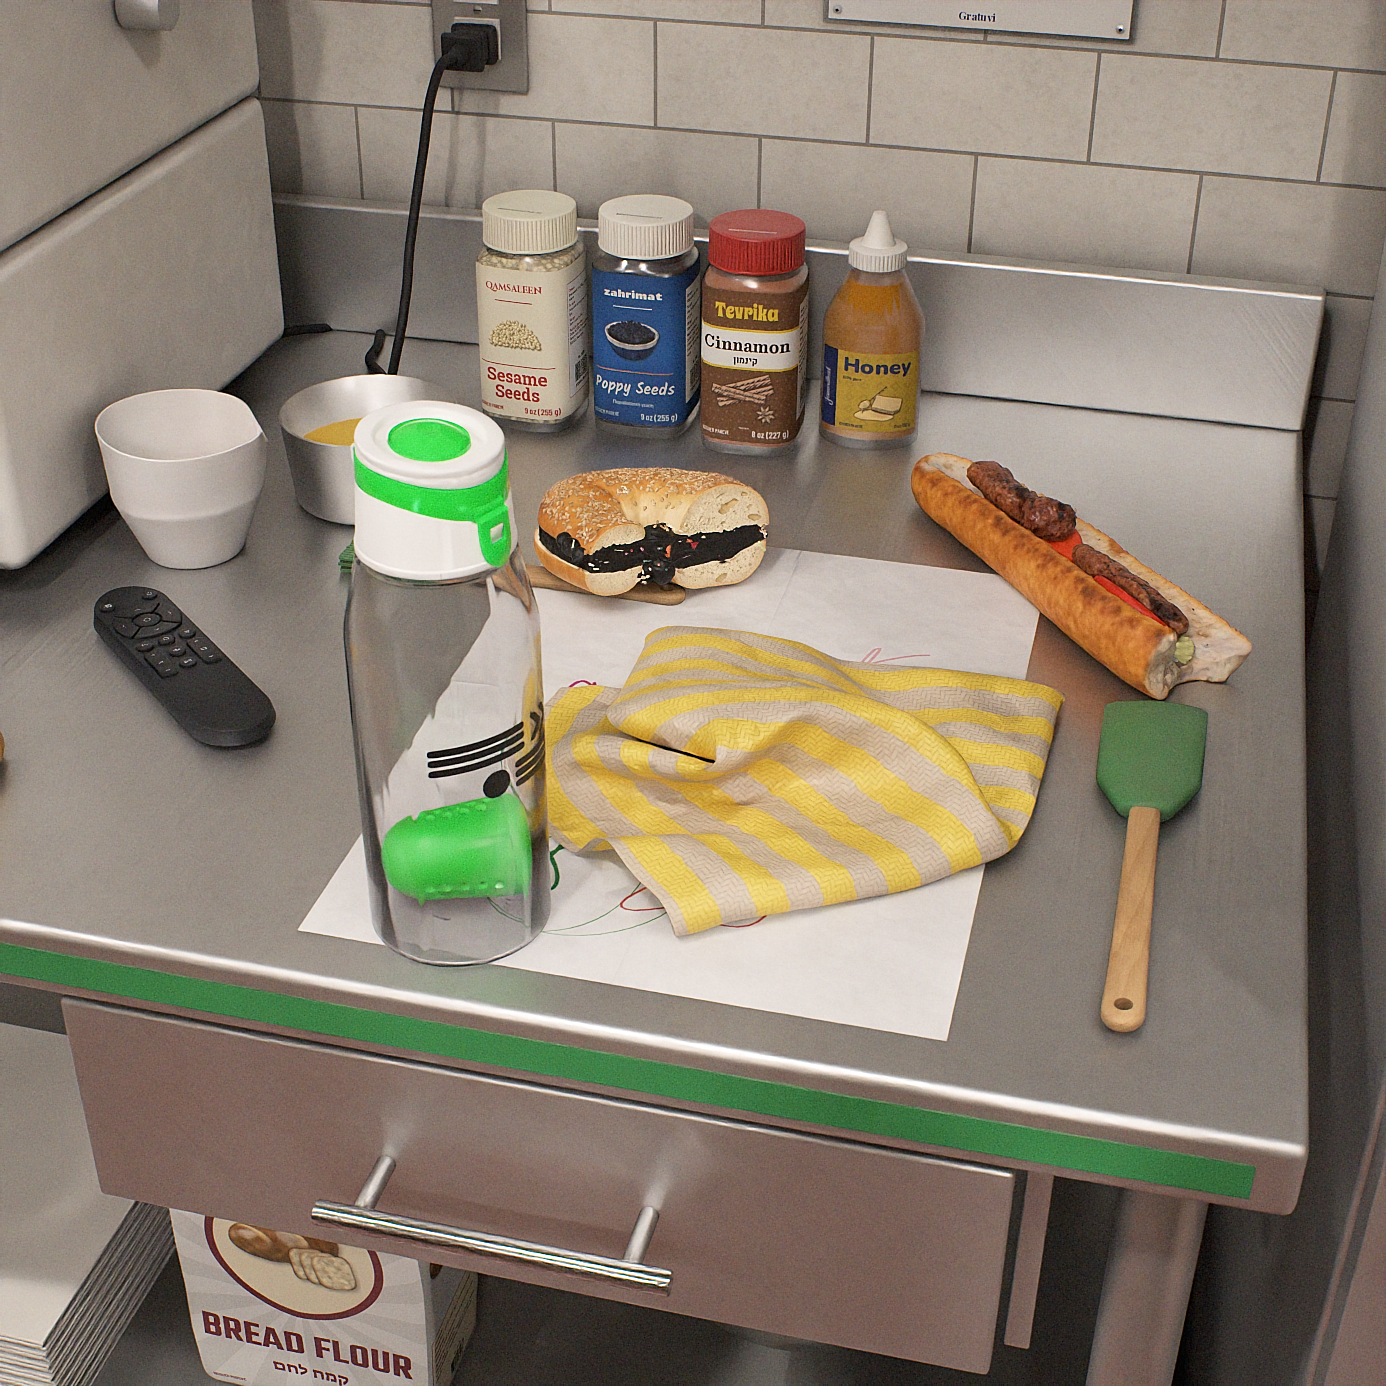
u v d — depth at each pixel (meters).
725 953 0.910
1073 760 1.045
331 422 1.317
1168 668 1.094
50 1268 1.468
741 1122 0.884
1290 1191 0.819
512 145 1.466
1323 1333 0.928
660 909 0.937
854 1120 0.856
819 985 0.891
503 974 0.898
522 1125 0.916
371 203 1.487
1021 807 0.992
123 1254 1.522
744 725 0.960
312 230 1.500
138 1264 1.546
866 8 1.349
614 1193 0.923
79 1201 1.525
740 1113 0.871
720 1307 0.945
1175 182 1.361
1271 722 1.077
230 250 1.361
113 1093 0.975
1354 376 1.399
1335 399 1.410
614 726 1.033
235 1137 0.969
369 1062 0.919
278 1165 0.972
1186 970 0.902
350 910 0.935
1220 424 1.402
